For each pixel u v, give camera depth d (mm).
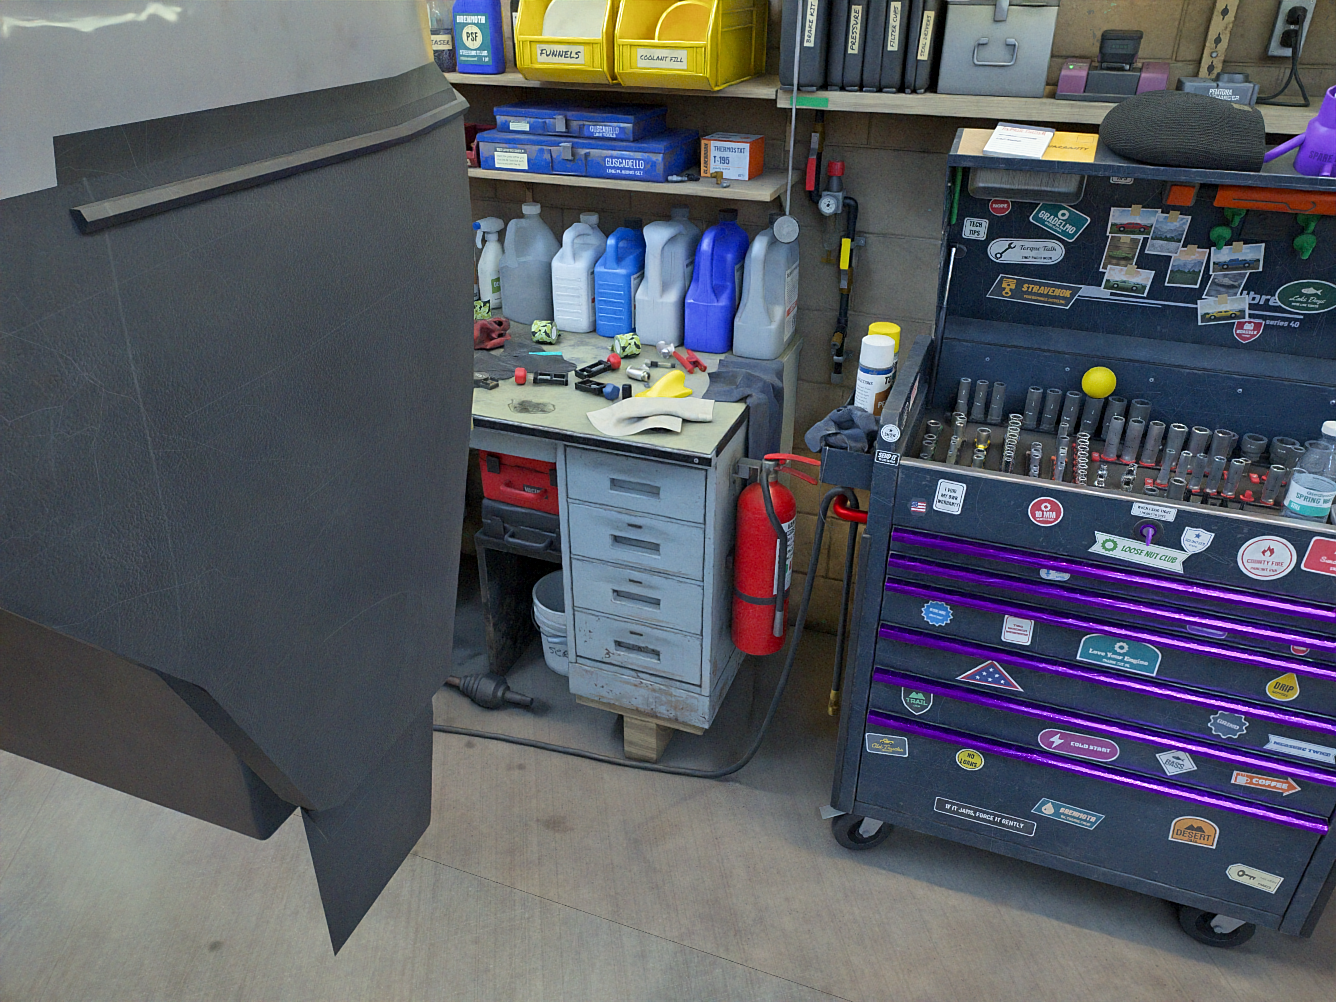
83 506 221
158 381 235
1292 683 1644
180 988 1950
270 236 263
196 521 256
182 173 234
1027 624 1771
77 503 220
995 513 1693
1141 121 1580
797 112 2315
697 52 1939
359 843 405
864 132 2282
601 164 2242
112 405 224
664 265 2409
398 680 381
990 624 1798
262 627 291
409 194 321
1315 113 1728
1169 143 1533
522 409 2111
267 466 279
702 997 1937
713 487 2016
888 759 2032
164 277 232
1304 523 1526
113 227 216
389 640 366
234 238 251
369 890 431
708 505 2041
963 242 1931
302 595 307
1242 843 1821
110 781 474
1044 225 1847
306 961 2003
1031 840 1995
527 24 2094
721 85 2025
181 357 241
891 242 2376
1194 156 1521
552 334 2477
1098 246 1842
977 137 1695
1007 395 2019
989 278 1969
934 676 1895
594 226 2544
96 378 219
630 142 2206
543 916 2100
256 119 253
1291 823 1739
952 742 1923
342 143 283
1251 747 1725
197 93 233
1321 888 1802
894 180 2307
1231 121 1537
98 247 213
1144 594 1665
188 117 231
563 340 2496
